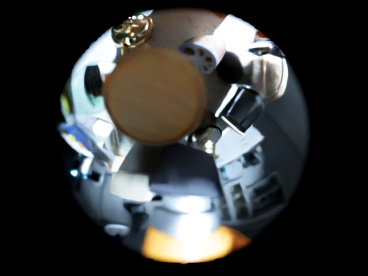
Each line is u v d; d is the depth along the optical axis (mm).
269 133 856
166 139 90
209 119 199
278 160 500
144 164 112
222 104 195
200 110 62
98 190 528
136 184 73
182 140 147
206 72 98
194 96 53
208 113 182
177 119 69
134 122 61
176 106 58
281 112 432
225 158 1188
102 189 701
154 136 82
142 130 71
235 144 1131
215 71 111
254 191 668
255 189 628
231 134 1281
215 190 64
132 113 53
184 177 69
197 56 64
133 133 72
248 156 1055
